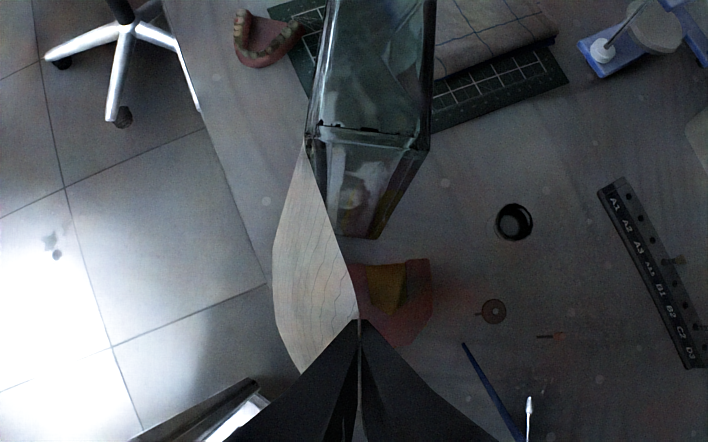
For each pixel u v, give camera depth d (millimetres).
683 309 366
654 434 360
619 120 434
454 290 379
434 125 410
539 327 377
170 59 1287
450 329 371
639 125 435
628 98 442
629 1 477
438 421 76
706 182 427
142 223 1166
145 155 1211
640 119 437
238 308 1135
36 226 1138
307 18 428
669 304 375
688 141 437
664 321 384
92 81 1253
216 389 1082
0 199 1145
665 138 434
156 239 1159
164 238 1161
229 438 70
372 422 97
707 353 358
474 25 423
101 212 1163
